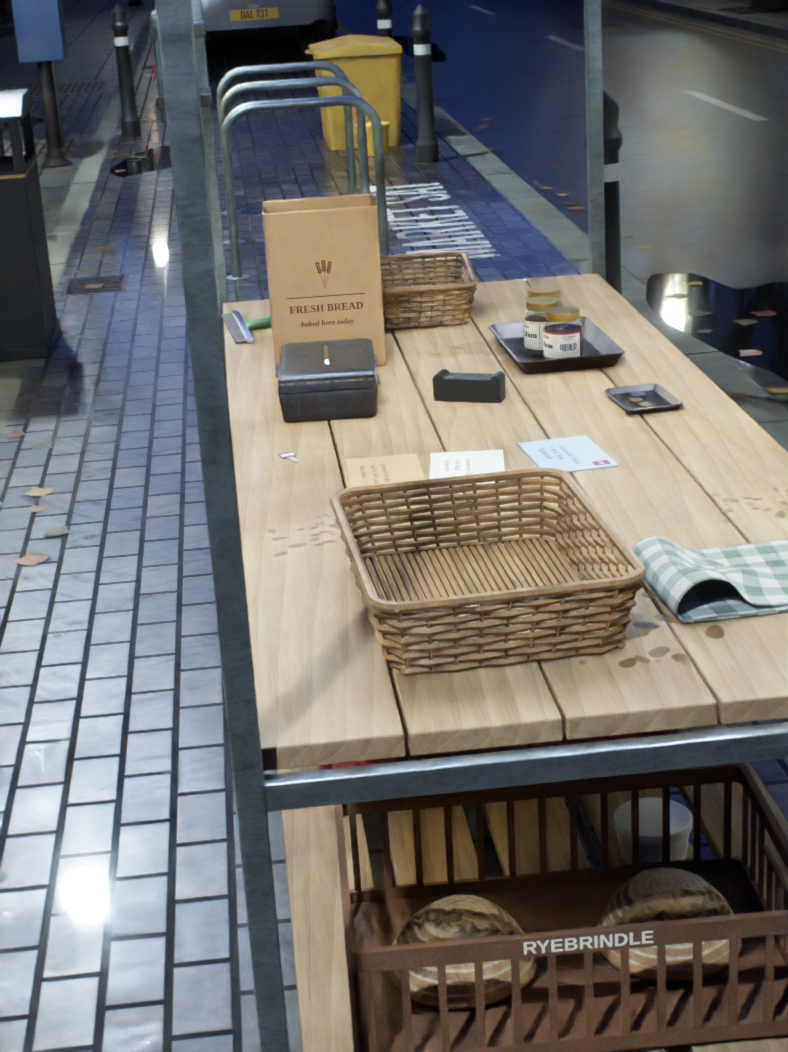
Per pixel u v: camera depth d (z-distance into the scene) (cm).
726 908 235.5
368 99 1189.4
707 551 227.8
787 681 191.4
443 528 242.9
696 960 217.5
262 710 192.0
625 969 217.2
